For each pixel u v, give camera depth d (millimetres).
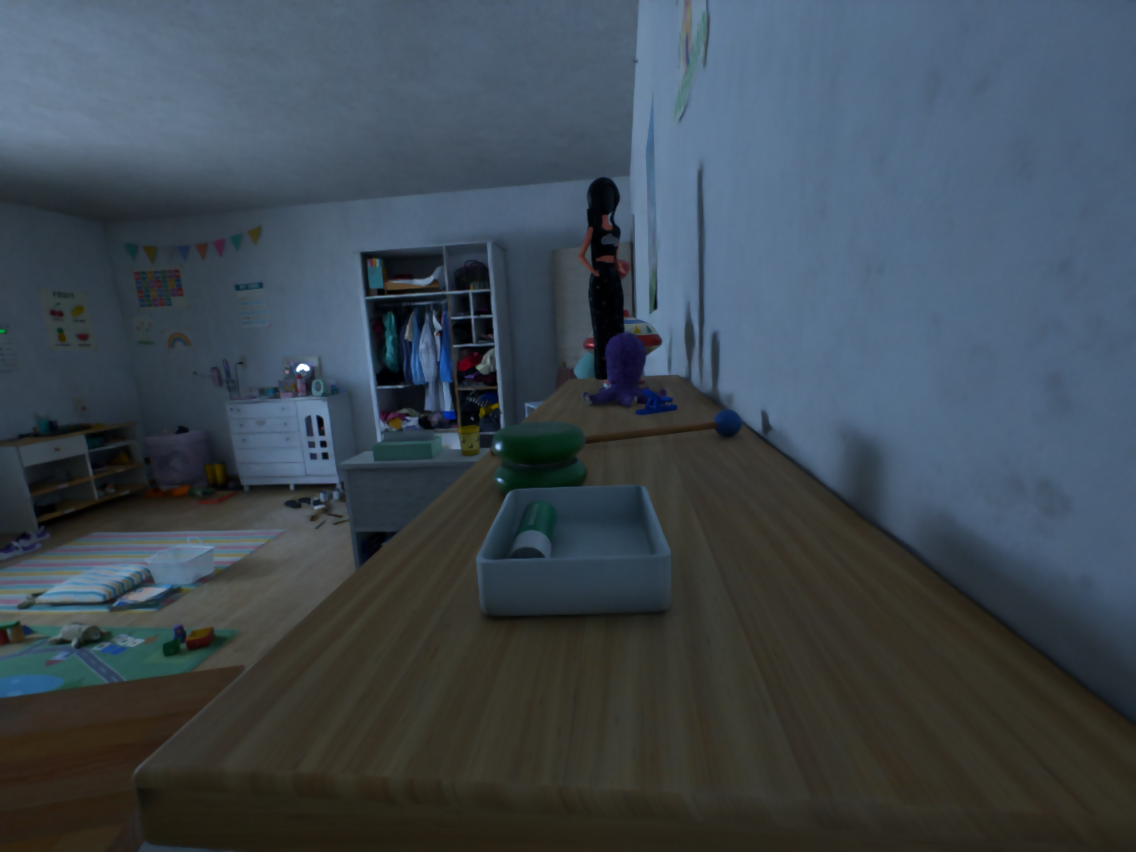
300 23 2096
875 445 222
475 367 4394
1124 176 110
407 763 107
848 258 243
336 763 108
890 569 179
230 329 5053
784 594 166
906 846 91
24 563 3438
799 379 316
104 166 3548
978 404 157
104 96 2600
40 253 4447
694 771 102
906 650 135
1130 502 111
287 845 107
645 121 1860
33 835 464
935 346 178
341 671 139
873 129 216
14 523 4038
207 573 3127
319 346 4982
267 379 5108
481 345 4299
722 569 185
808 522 225
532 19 2149
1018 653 132
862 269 229
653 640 145
